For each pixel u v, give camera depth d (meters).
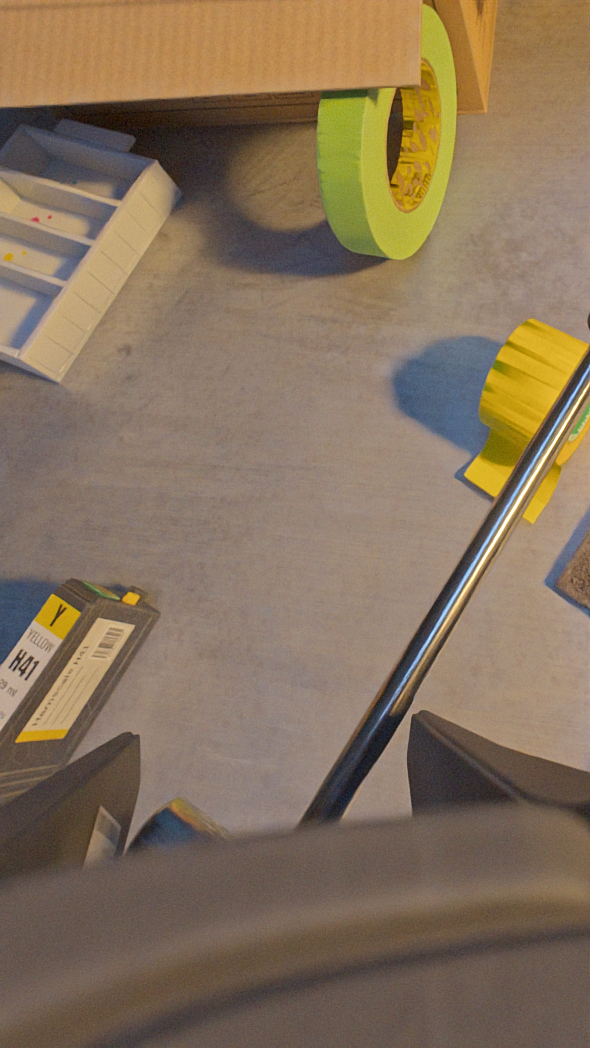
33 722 0.337
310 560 0.393
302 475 0.414
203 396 0.446
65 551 0.417
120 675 0.379
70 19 0.381
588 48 0.518
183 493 0.421
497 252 0.457
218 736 0.362
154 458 0.433
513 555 0.377
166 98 0.367
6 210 0.527
